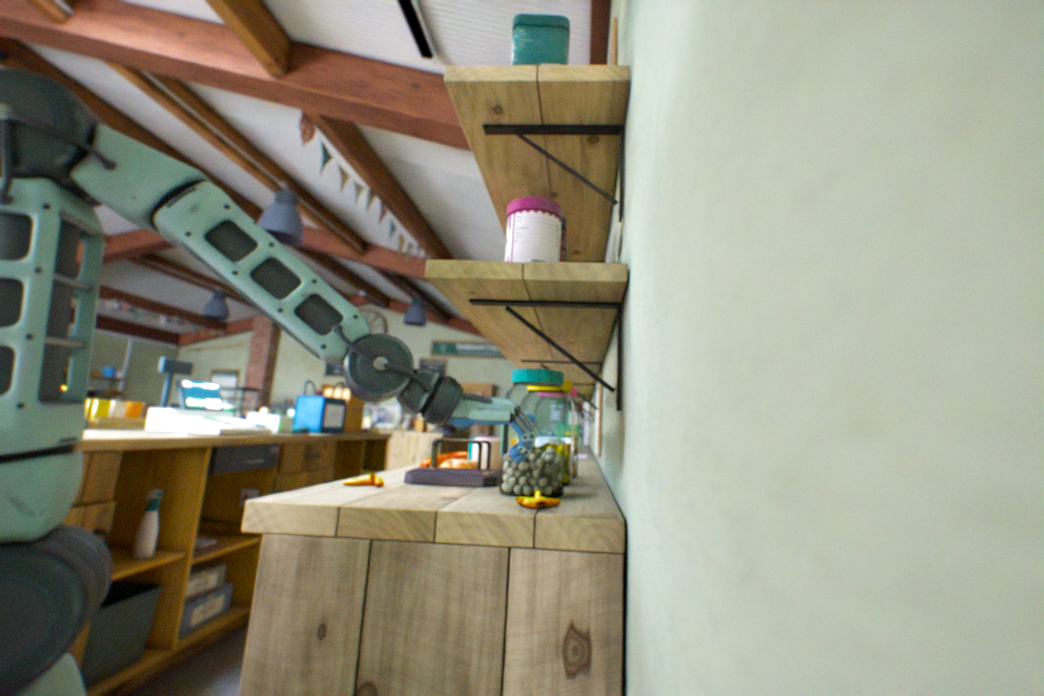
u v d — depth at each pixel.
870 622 0.101
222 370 11.100
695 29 0.289
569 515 0.613
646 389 0.462
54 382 0.484
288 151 4.353
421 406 0.569
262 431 2.364
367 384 0.543
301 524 0.617
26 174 0.464
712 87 0.245
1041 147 0.066
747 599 0.174
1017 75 0.070
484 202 4.146
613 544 0.591
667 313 0.358
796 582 0.136
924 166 0.089
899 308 0.095
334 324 0.545
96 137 0.492
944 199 0.084
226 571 2.354
